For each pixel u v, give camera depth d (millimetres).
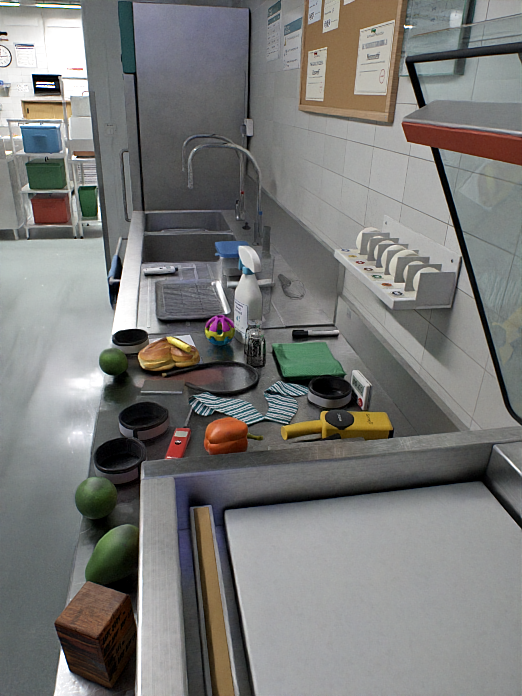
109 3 3127
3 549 1837
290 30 1918
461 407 938
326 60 1522
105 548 688
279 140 2205
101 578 690
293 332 1467
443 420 961
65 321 3660
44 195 5694
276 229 2261
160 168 2906
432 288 925
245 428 950
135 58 2645
